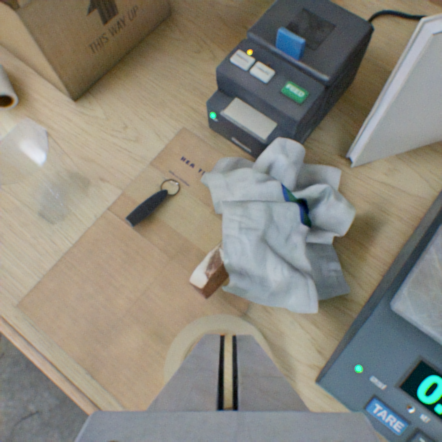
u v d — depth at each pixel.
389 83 0.363
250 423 0.083
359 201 0.481
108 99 0.539
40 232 0.479
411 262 0.391
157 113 0.529
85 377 0.425
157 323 0.436
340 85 0.467
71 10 0.444
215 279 0.395
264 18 0.441
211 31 0.571
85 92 0.541
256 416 0.085
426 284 0.364
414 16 0.562
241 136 0.466
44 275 0.457
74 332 0.435
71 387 0.422
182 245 0.464
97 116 0.530
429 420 0.362
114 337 0.432
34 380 1.272
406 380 0.367
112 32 0.512
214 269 0.365
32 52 0.474
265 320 0.438
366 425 0.082
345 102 0.526
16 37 0.470
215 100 0.460
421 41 0.308
